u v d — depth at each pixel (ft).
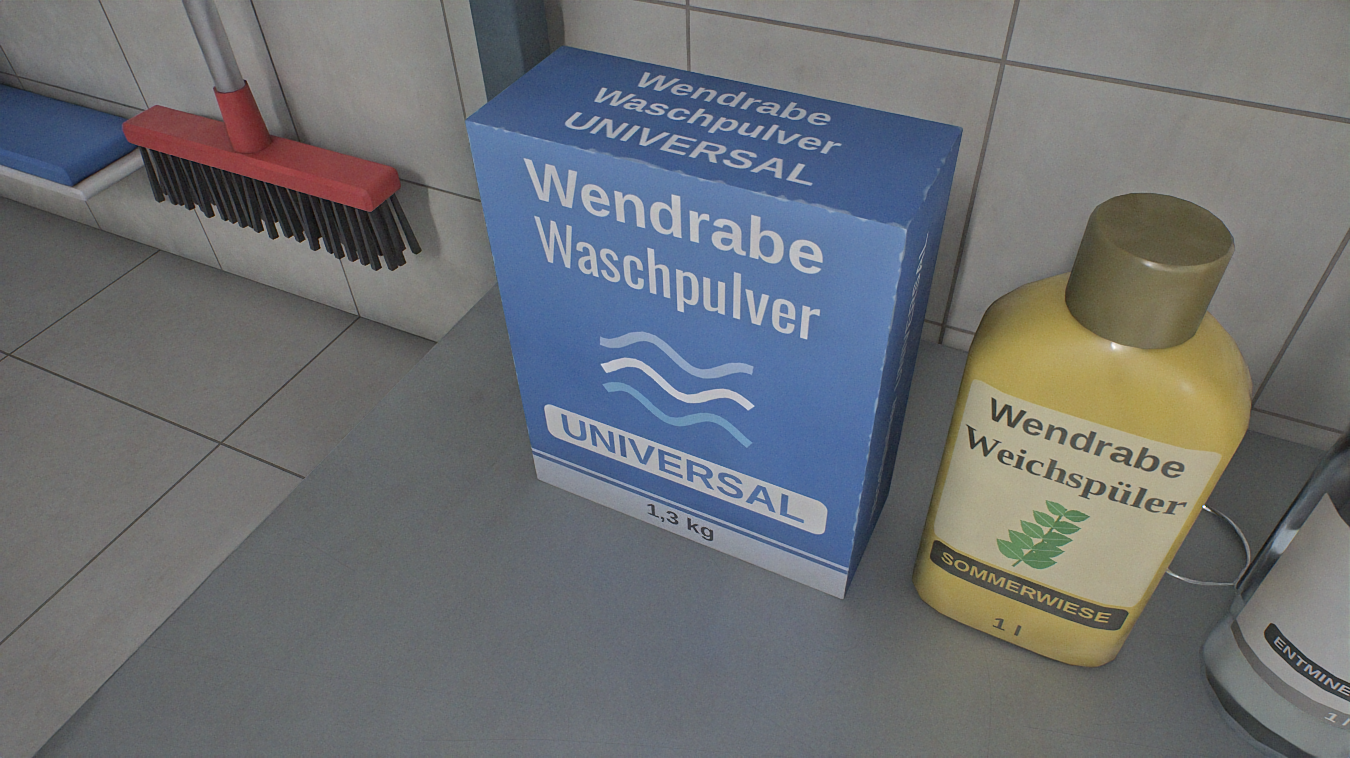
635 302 1.359
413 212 2.806
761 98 1.303
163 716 1.481
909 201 1.110
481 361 2.062
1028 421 1.216
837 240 1.125
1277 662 1.286
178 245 3.549
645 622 1.581
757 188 1.139
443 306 3.046
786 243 1.163
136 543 2.618
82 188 2.944
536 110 1.294
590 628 1.576
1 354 3.212
